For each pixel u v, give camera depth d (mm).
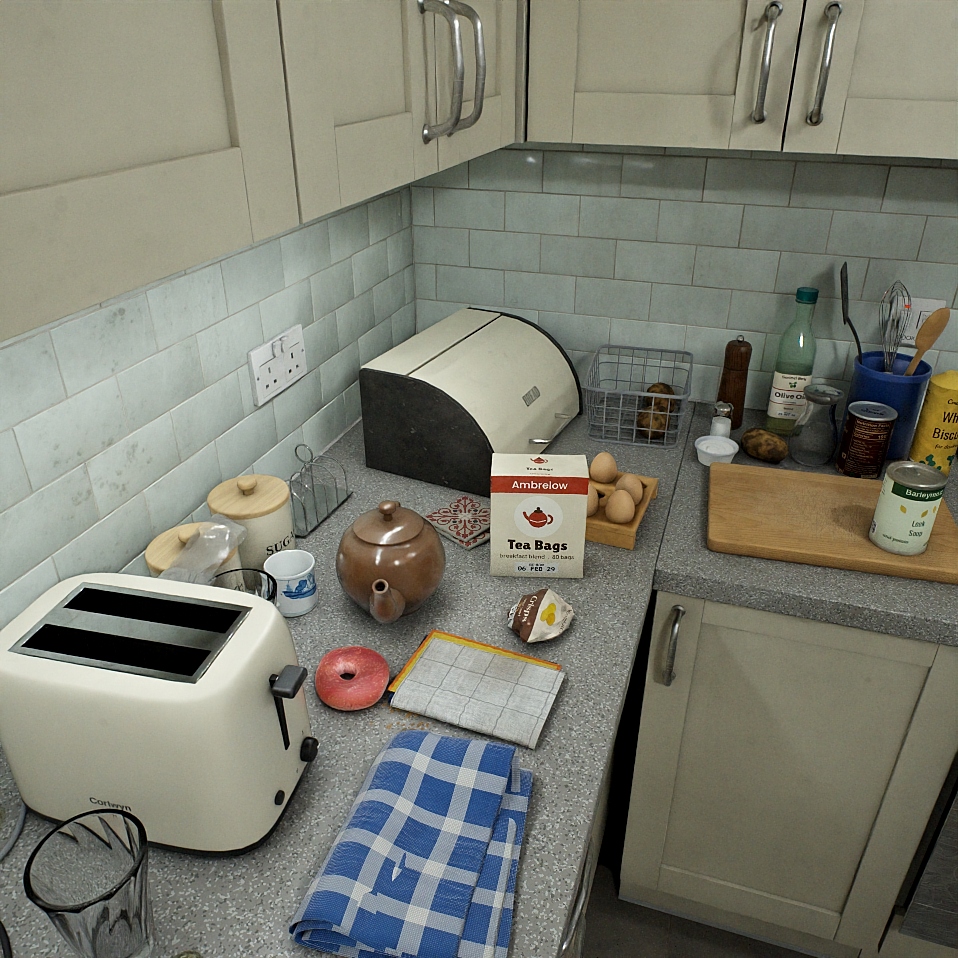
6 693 677
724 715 1269
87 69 448
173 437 1045
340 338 1442
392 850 712
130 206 485
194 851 717
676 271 1535
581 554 1084
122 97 475
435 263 1688
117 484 959
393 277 1618
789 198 1416
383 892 677
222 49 549
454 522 1203
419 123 864
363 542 985
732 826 1373
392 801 748
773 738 1258
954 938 1262
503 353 1421
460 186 1595
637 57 1113
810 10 1018
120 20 465
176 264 532
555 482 1034
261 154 603
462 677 916
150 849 734
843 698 1182
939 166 1320
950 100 1020
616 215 1524
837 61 1034
